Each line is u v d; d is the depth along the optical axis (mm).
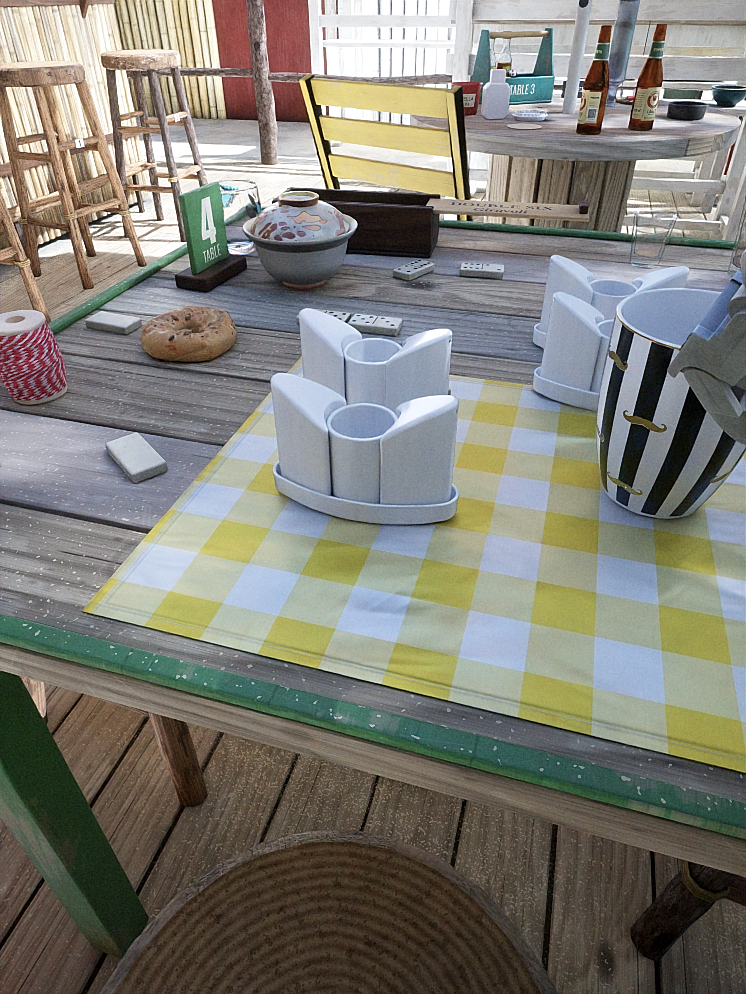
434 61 5763
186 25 6206
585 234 911
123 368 605
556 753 297
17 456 490
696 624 356
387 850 533
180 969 469
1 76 2432
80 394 566
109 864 778
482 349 632
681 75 2694
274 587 379
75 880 717
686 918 806
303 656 340
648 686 324
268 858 529
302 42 6041
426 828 1001
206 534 417
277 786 1055
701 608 365
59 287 2856
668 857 965
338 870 521
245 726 325
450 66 2884
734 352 207
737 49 3613
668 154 1650
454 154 1394
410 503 414
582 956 866
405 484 404
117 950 844
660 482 398
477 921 492
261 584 381
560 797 284
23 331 516
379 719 302
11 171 3004
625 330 371
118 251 3251
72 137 3348
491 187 2075
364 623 357
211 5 6067
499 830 998
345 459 400
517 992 457
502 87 1840
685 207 3850
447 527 421
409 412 392
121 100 3632
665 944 842
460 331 666
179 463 481
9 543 413
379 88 1403
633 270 808
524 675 330
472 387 570
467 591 376
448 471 404
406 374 468
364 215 830
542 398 554
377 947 479
